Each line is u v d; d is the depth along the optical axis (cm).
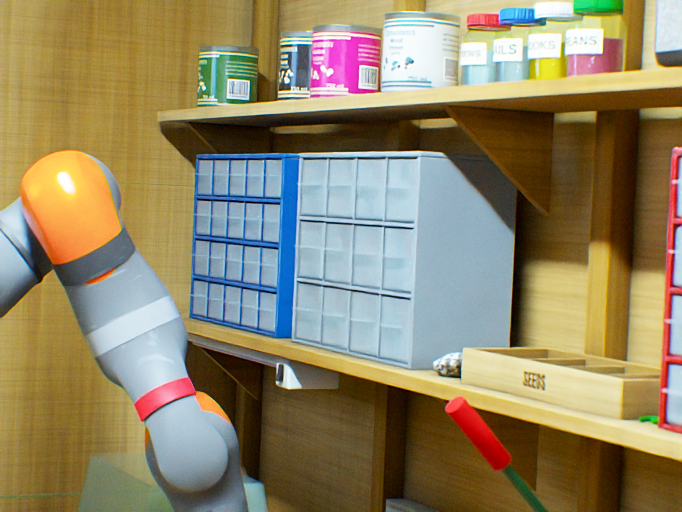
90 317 230.3
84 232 225.4
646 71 174.7
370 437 282.6
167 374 228.4
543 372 196.7
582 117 227.7
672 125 209.6
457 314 230.2
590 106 208.1
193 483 227.3
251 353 278.7
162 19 316.2
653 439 172.0
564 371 192.8
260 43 320.8
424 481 265.2
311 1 308.7
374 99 231.3
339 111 246.3
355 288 243.0
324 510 298.2
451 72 237.0
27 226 236.3
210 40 320.8
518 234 241.7
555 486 231.4
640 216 215.2
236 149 311.2
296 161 268.4
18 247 234.0
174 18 317.3
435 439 262.4
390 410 269.6
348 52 257.1
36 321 308.2
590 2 197.7
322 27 258.6
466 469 253.5
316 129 305.3
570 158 230.1
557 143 233.1
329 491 296.6
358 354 241.6
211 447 227.2
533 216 238.2
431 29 234.8
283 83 270.9
